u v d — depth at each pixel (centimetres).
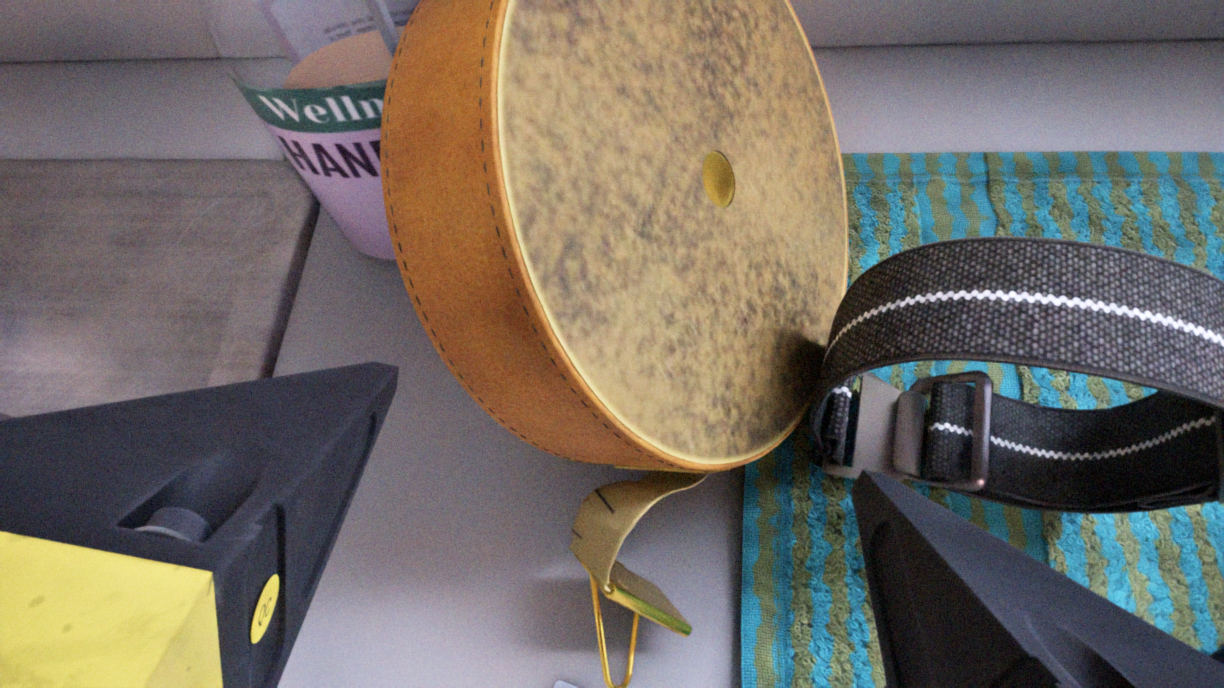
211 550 6.6
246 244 25.0
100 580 5.8
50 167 27.1
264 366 22.9
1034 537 18.6
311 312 23.9
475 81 11.9
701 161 15.6
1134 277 13.1
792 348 17.8
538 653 18.9
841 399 18.1
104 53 29.3
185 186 26.2
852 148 24.5
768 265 17.2
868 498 12.8
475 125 11.9
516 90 12.0
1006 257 13.6
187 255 25.0
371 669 19.1
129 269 25.0
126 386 23.1
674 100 15.0
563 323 12.5
